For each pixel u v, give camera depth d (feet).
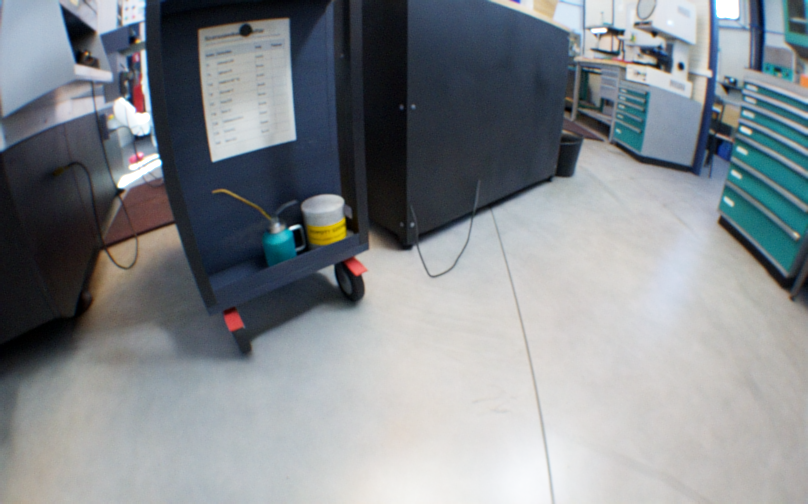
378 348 2.609
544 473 1.615
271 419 1.969
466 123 3.650
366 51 3.137
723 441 1.370
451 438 1.910
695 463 1.330
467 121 3.648
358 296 2.934
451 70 3.173
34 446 0.975
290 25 2.017
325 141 2.661
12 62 0.766
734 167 3.983
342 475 1.663
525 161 4.898
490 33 3.315
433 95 3.157
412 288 3.276
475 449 1.827
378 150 3.574
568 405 2.048
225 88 1.932
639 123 7.537
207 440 1.724
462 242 4.022
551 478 1.574
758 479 0.894
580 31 19.232
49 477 0.850
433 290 3.250
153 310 2.787
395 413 2.087
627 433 1.741
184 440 1.675
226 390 2.126
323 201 2.658
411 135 3.184
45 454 0.995
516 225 4.409
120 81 4.491
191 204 2.100
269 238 2.371
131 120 7.642
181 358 2.321
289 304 3.033
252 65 1.985
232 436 1.796
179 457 1.547
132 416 1.705
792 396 1.312
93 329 2.381
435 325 2.839
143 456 1.452
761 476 0.896
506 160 4.510
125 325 2.533
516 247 3.927
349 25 1.930
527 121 4.527
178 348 2.411
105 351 2.182
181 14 1.457
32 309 1.535
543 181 5.944
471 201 4.297
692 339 2.390
